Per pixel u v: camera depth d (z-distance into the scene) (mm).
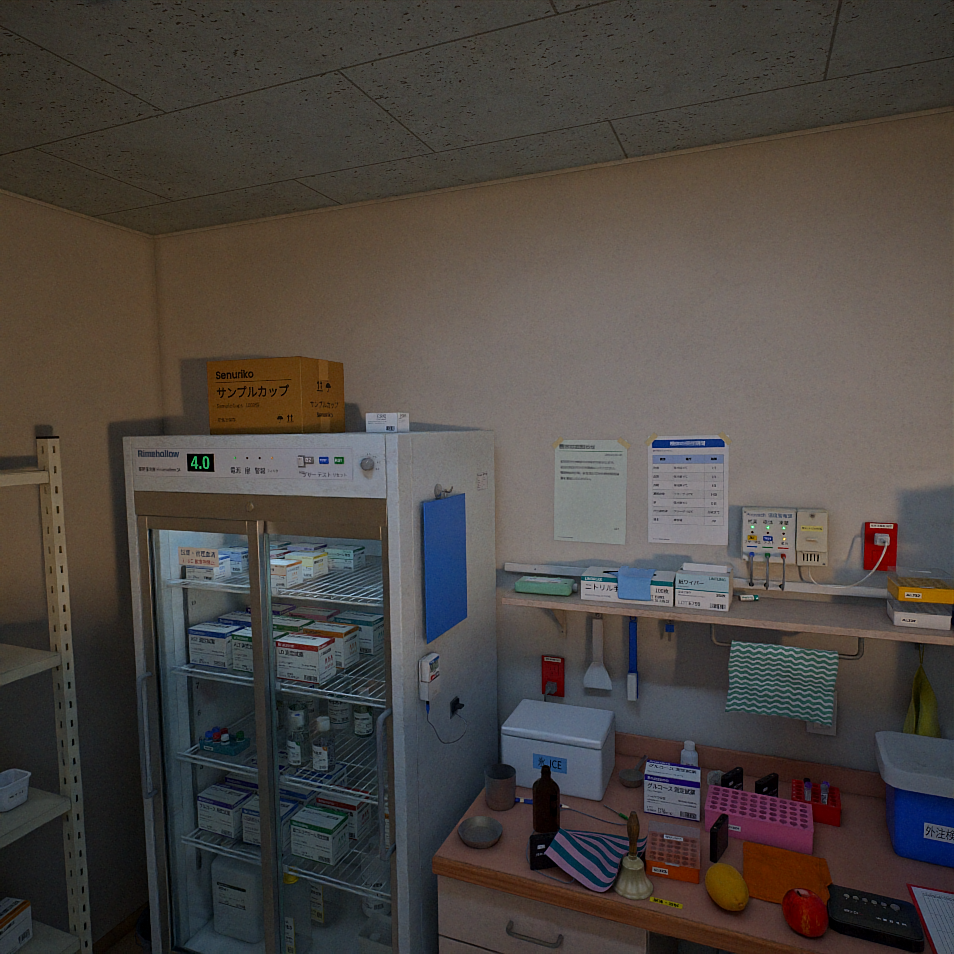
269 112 1539
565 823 1625
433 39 1258
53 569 1690
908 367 1634
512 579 2071
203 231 2414
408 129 1638
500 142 1721
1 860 2035
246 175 1920
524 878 1434
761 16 1202
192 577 1838
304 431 1779
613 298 1887
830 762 1772
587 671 1966
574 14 1188
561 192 1918
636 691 1910
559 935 1421
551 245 1941
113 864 2395
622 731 1978
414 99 1488
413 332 2131
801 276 1705
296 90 1440
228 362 1831
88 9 1153
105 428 2335
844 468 1704
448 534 1623
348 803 1852
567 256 1926
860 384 1675
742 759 1831
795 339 1722
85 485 2269
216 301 2418
